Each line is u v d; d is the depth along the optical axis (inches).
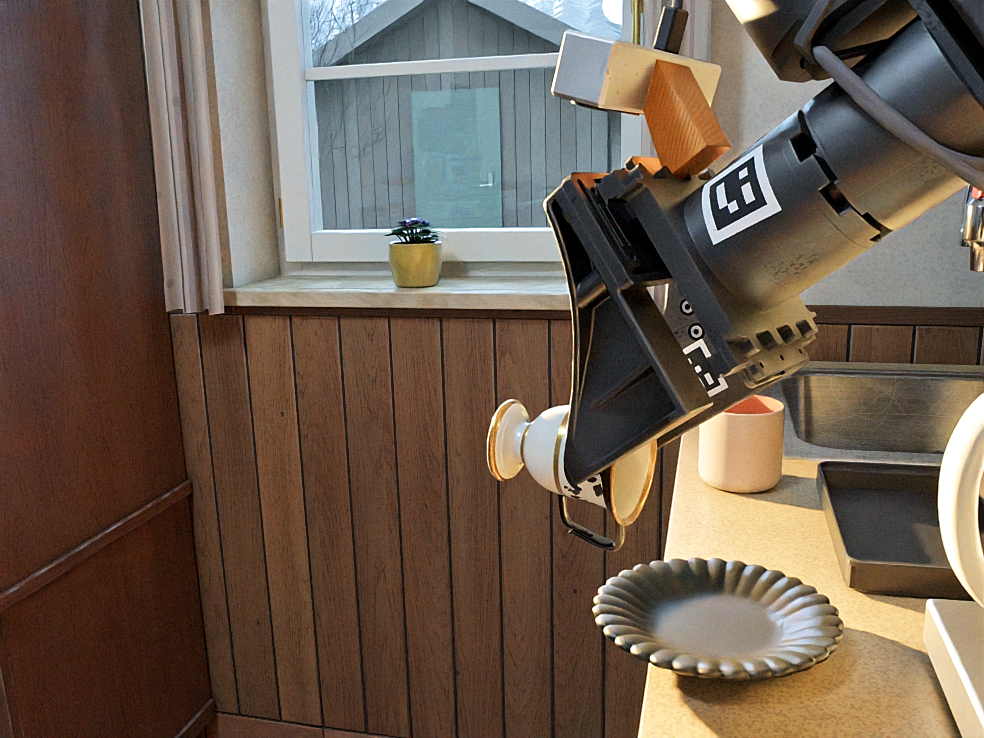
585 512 63.50
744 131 55.37
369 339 64.54
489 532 65.71
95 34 58.70
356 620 70.32
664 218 13.14
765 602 24.01
